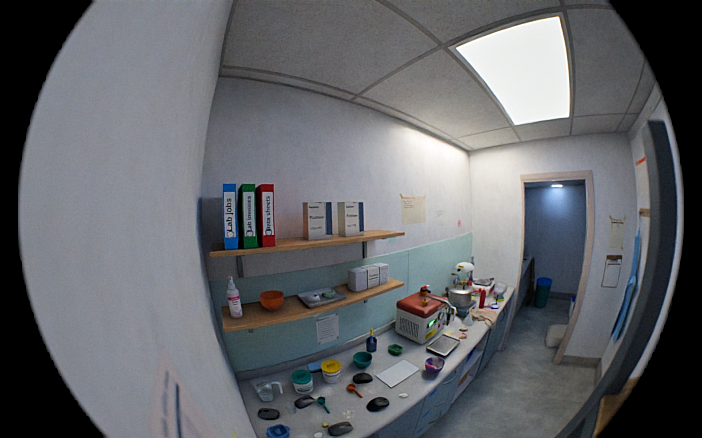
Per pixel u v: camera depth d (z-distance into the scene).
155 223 0.185
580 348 0.832
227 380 0.470
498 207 1.940
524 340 1.718
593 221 0.991
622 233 0.665
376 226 1.321
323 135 1.105
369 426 0.540
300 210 1.031
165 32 0.090
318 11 0.481
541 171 1.488
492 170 1.976
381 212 1.347
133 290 0.101
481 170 2.092
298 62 0.780
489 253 2.028
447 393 0.921
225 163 0.814
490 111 1.163
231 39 0.532
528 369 1.201
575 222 2.179
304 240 0.906
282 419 0.552
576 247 2.136
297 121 1.015
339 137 1.165
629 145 0.492
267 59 0.720
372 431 0.512
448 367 0.866
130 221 0.114
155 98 0.135
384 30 0.588
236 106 0.824
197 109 0.424
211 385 0.253
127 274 0.096
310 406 0.659
